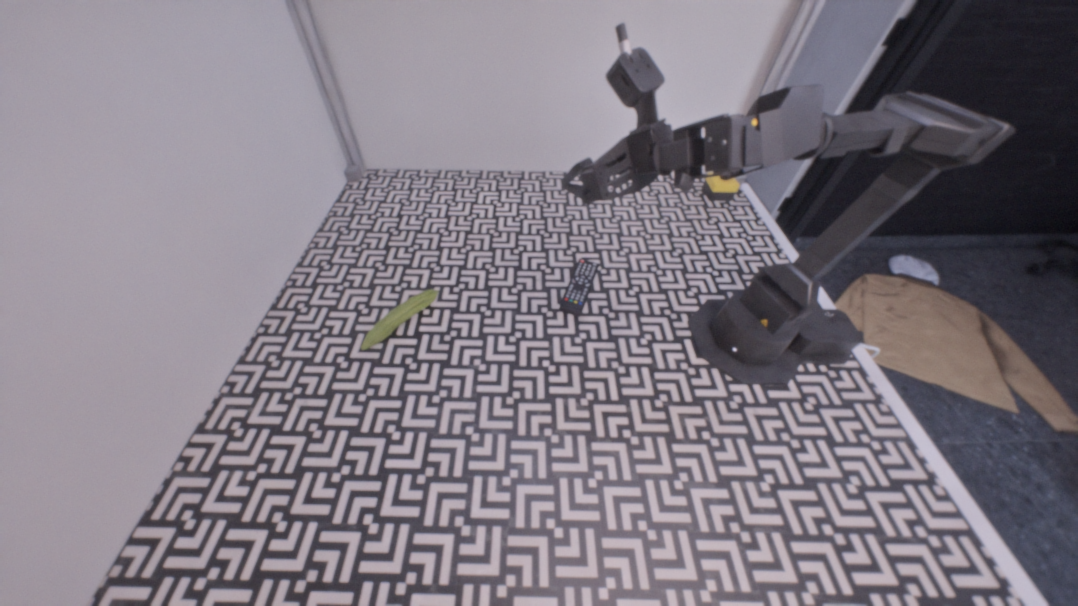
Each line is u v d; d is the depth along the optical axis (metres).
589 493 0.556
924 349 1.746
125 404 0.510
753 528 0.527
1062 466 1.412
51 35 0.424
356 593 0.477
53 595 0.434
